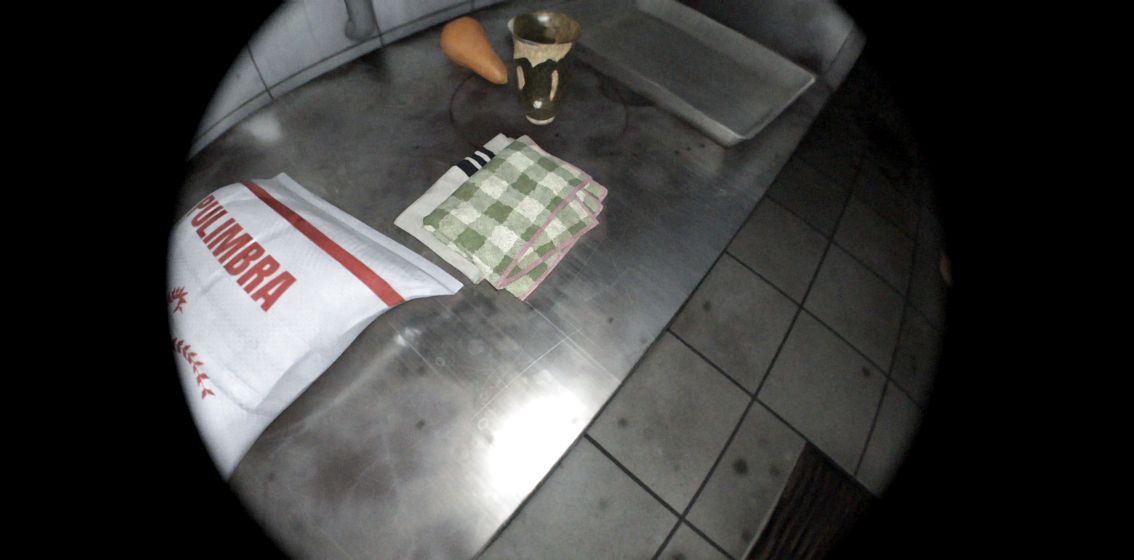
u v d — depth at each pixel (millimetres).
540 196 337
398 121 418
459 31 429
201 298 201
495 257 301
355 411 254
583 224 346
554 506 392
